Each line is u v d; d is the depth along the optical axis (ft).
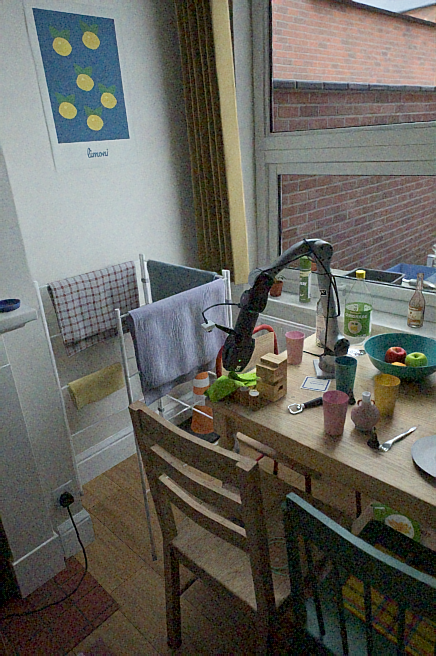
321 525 2.970
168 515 4.508
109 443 7.884
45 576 5.958
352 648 3.585
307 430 4.557
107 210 6.894
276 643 5.125
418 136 5.802
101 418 7.700
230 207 7.317
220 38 6.441
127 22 6.465
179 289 6.716
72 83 6.100
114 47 6.404
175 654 5.085
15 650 5.226
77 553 6.402
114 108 6.604
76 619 5.506
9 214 4.787
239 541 3.657
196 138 7.275
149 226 7.513
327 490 7.208
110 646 5.210
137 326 5.027
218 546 4.527
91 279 6.607
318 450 4.264
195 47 6.729
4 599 5.764
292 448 4.677
